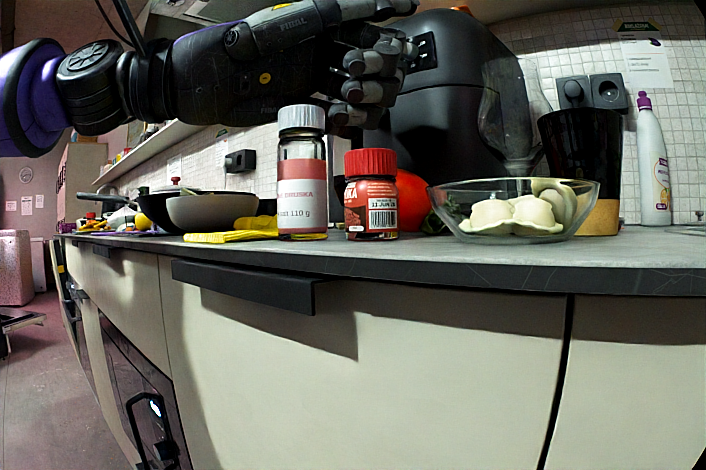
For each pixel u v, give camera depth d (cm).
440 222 35.2
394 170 28.7
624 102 48.9
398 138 47.8
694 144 42.6
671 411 9.5
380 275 17.4
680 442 8.7
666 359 10.1
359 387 21.5
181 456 47.2
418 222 35.7
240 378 31.0
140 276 50.0
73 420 126.2
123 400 78.1
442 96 43.2
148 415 57.1
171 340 42.4
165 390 46.8
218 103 34.0
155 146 181.1
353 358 21.8
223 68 31.7
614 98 51.4
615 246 15.6
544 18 60.8
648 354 10.7
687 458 8.2
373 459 20.9
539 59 63.4
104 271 71.9
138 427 72.6
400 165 47.8
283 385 26.7
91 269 87.3
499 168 43.9
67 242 147.8
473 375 16.5
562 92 57.2
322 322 23.4
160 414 50.8
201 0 90.9
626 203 54.2
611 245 16.3
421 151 45.4
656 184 43.1
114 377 78.0
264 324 27.8
